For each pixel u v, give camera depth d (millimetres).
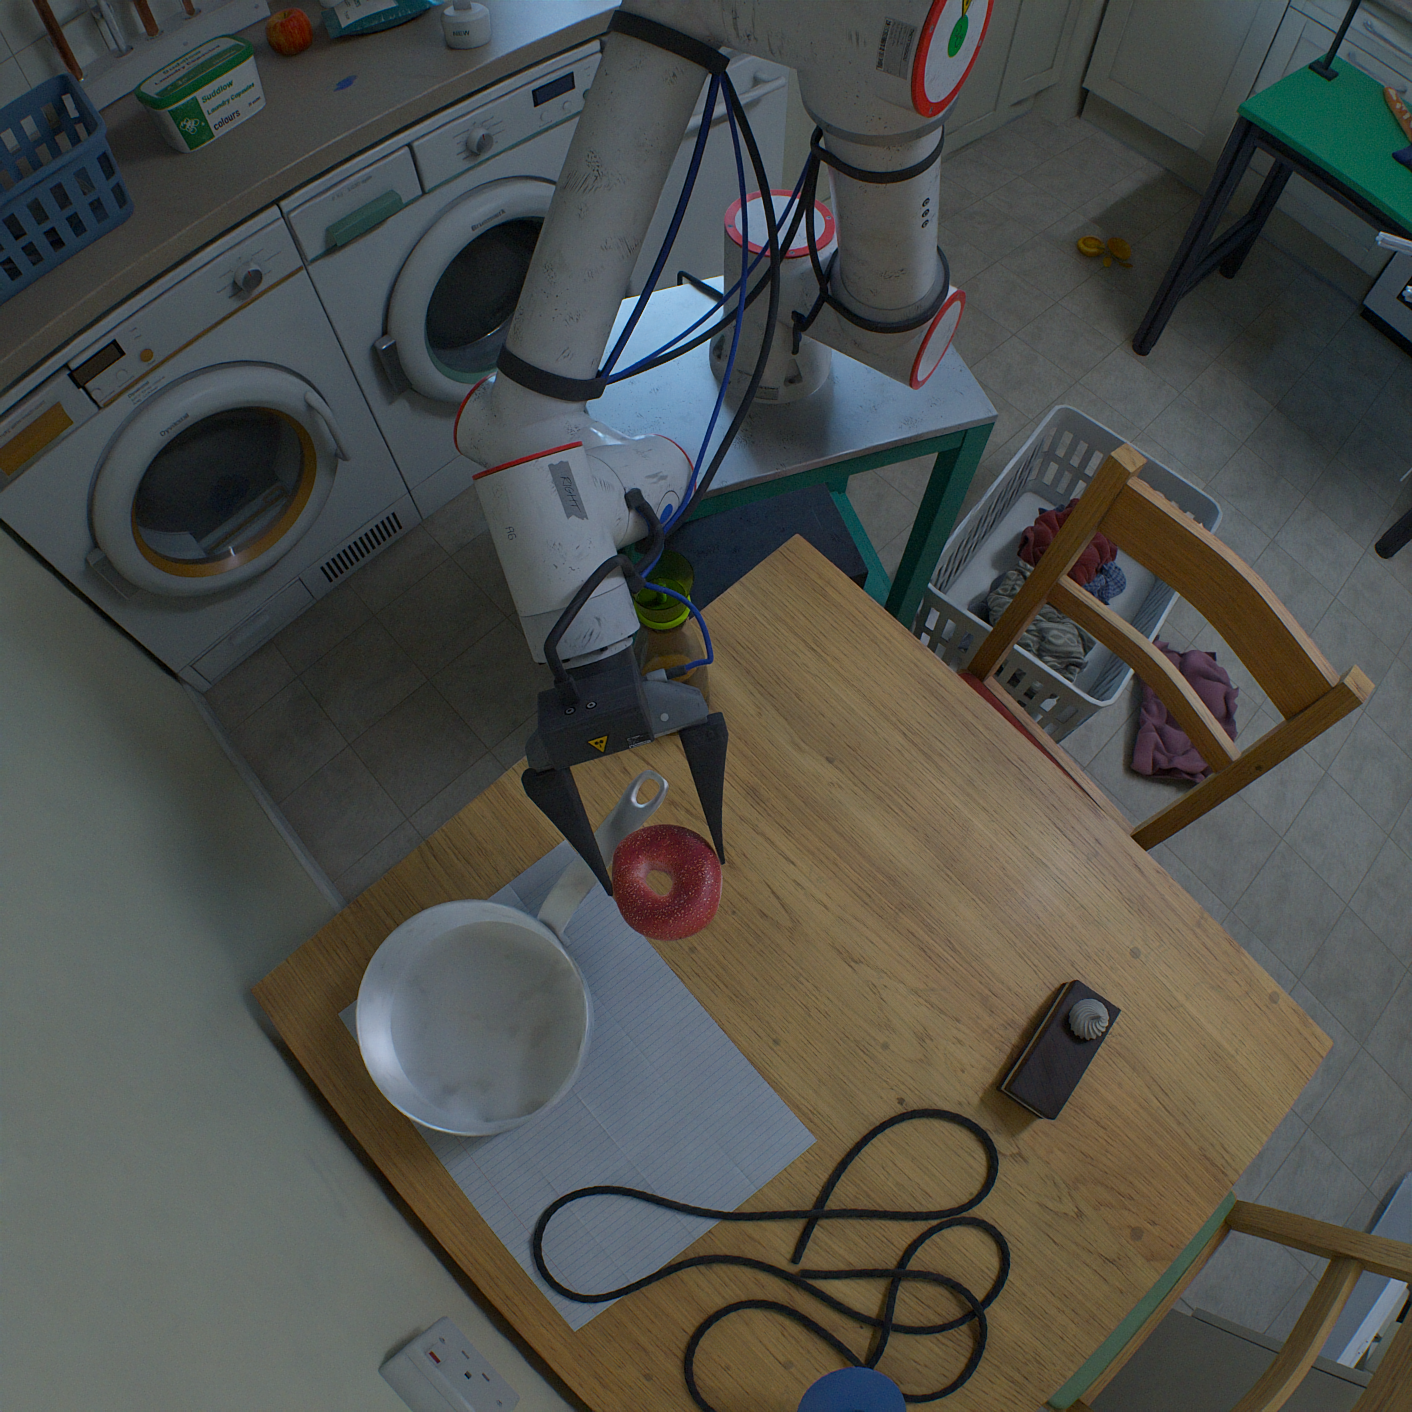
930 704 920
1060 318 2121
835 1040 795
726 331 1004
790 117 1725
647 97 549
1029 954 820
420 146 1195
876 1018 802
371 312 1378
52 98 1000
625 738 559
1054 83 2342
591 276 621
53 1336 291
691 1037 798
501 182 1369
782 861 860
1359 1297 1104
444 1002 805
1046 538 1728
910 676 932
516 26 1179
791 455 1016
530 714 1721
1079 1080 735
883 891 847
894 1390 581
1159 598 1634
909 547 1354
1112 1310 686
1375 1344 1119
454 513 1901
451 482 1855
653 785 891
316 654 1777
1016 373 2044
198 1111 584
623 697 555
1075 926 829
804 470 1023
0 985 464
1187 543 870
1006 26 1951
